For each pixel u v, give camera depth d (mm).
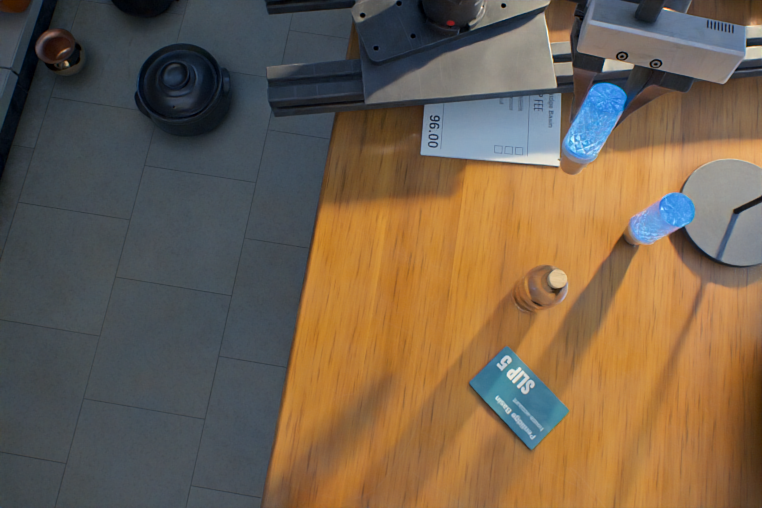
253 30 1718
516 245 628
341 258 625
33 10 1589
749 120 659
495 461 579
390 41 619
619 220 634
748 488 573
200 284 1551
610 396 593
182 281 1553
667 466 578
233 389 1490
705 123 658
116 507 1429
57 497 1435
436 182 644
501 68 623
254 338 1519
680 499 571
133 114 1660
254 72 1688
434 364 600
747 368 598
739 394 593
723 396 592
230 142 1640
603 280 619
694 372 598
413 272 622
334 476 577
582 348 603
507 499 571
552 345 604
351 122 660
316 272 622
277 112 649
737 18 688
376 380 597
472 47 629
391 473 577
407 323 610
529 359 601
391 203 639
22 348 1515
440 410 590
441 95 616
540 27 634
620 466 578
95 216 1594
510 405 589
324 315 612
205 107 1562
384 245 628
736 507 569
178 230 1584
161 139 1643
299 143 1639
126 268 1561
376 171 647
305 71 630
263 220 1589
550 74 621
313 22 1723
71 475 1446
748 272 620
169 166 1625
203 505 1429
